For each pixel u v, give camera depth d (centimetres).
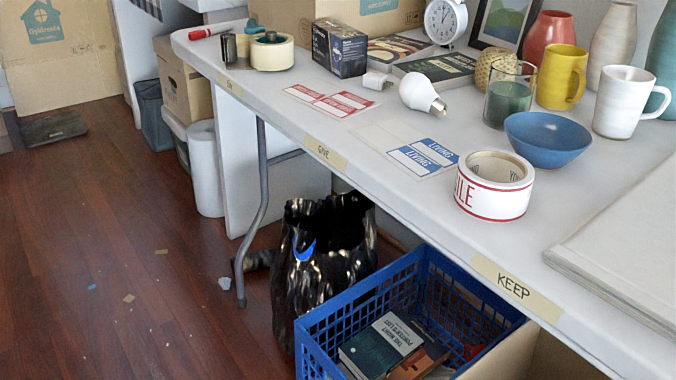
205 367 138.9
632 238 57.5
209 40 125.1
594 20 107.2
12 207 200.9
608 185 70.9
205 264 174.4
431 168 73.7
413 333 137.1
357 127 84.9
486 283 60.0
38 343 144.9
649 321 49.1
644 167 75.3
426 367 130.1
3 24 255.1
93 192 210.9
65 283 165.5
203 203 195.5
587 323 49.7
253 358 141.7
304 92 97.3
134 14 238.2
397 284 142.9
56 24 269.5
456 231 61.6
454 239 61.9
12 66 262.4
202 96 196.7
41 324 150.8
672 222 60.3
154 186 215.5
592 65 98.9
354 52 102.7
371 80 98.4
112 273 169.9
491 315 154.5
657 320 48.3
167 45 198.4
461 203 64.9
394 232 184.4
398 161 75.3
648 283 51.3
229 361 140.7
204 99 197.7
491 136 83.2
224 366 139.3
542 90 92.1
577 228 59.0
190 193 211.4
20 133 249.2
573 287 53.6
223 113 163.5
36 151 239.5
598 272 52.6
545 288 53.4
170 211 200.4
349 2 118.2
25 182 216.5
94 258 176.1
